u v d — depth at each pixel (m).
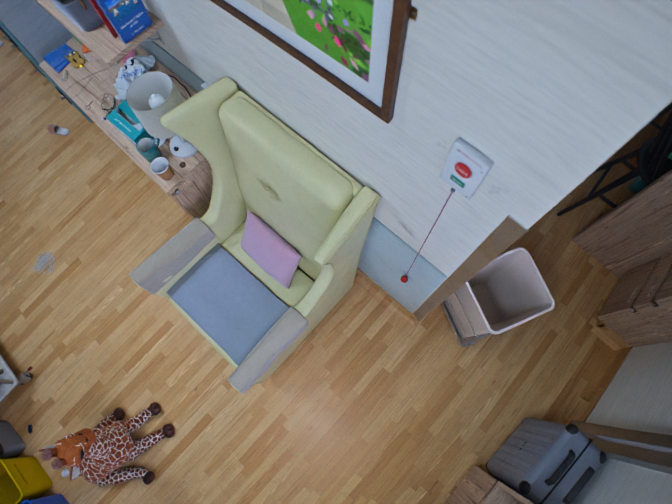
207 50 1.366
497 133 0.692
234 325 1.805
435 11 0.584
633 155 2.101
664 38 0.386
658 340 1.874
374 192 1.236
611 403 1.891
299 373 2.196
